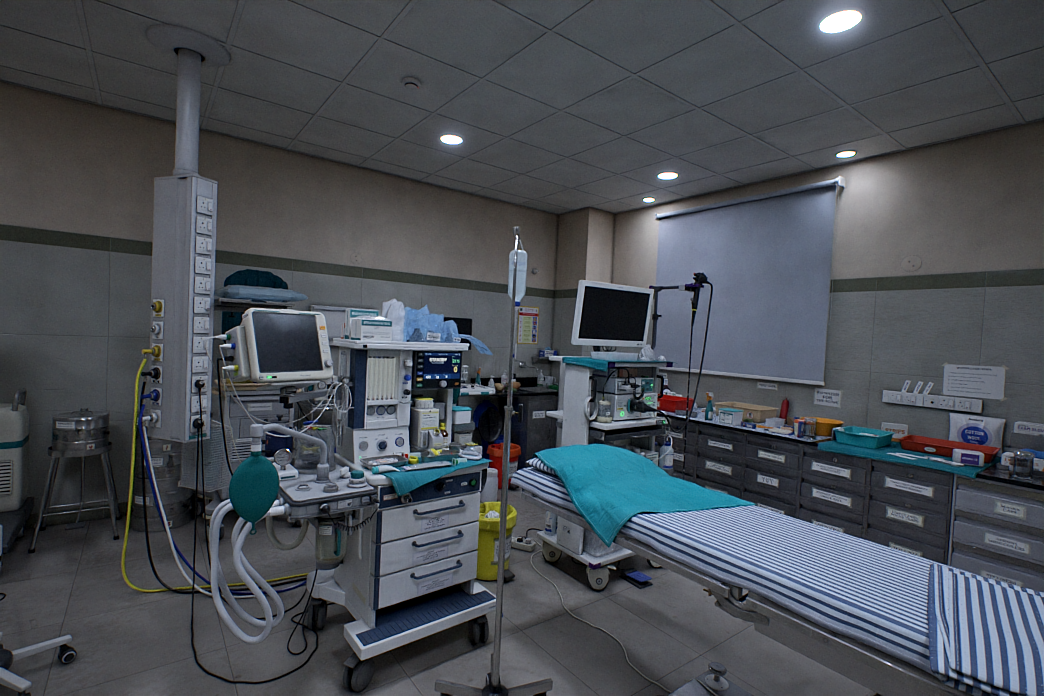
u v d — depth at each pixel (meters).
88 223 3.461
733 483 3.755
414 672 2.134
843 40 2.347
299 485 1.901
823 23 2.220
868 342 3.730
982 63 2.472
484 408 5.419
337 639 2.333
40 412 3.361
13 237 3.242
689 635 2.499
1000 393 3.149
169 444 3.427
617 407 2.958
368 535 2.107
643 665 2.252
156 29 2.495
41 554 3.013
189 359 2.599
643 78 2.773
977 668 0.984
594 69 2.704
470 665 2.196
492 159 4.184
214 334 3.933
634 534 1.762
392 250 4.767
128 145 3.567
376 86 3.012
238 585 2.761
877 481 3.022
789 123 3.238
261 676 2.066
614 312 3.209
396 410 2.366
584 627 2.525
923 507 2.842
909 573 1.420
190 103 2.634
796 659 2.348
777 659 2.341
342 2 2.245
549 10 2.232
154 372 2.651
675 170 4.239
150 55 2.779
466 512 2.313
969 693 1.049
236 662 2.143
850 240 3.845
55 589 2.640
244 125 3.710
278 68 2.854
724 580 1.488
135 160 3.594
